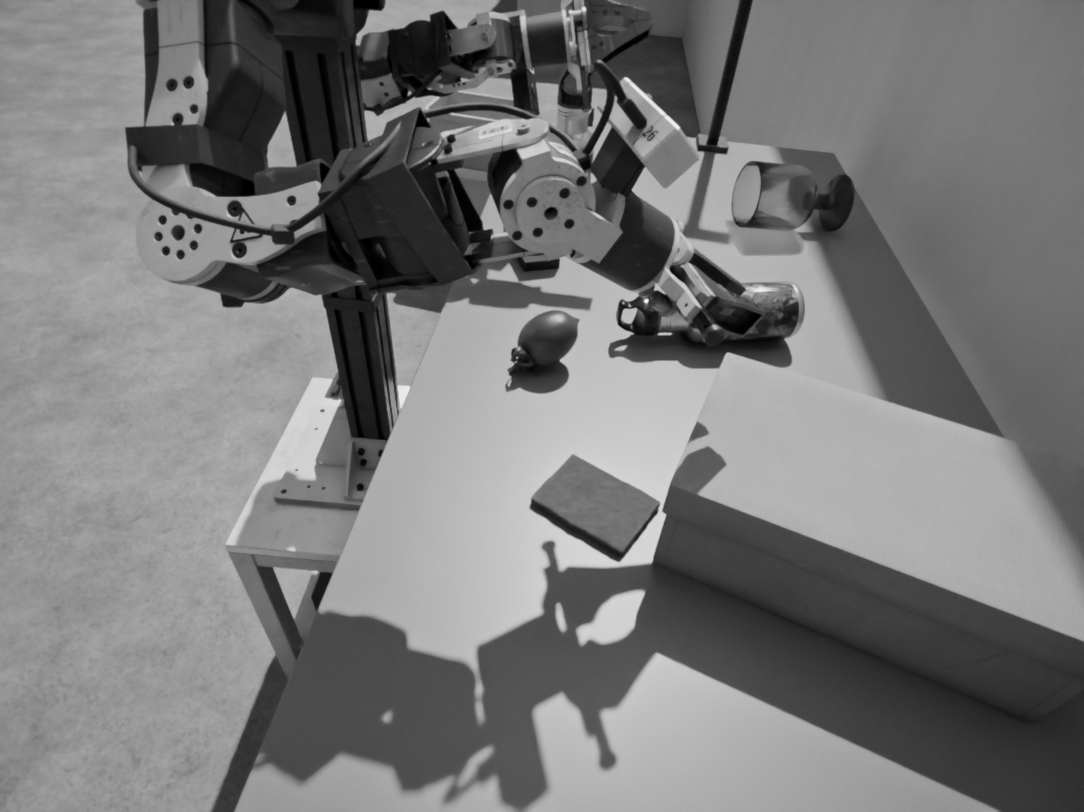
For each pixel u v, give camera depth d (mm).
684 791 417
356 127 661
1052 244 749
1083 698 482
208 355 1902
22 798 1048
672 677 473
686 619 509
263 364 1889
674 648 490
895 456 509
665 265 413
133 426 1672
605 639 492
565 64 4464
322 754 419
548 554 545
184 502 1504
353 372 852
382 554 534
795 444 512
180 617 1295
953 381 764
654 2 5115
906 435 528
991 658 444
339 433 933
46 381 1774
